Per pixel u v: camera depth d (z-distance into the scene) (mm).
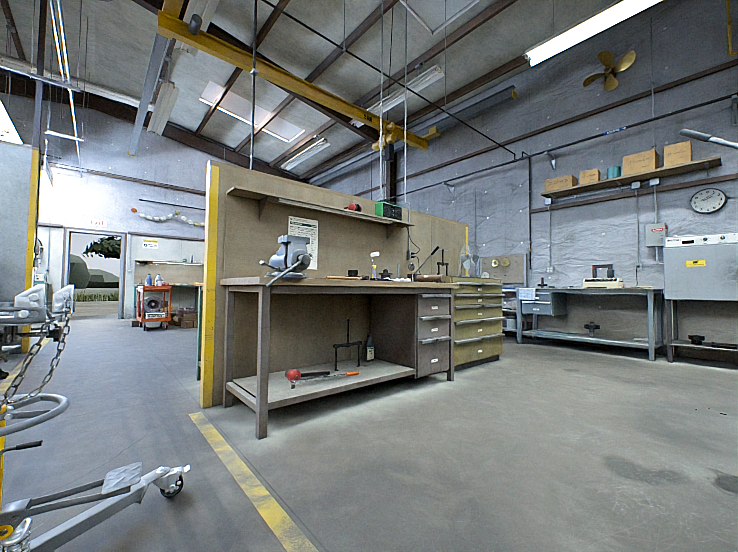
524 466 1520
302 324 2718
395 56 5906
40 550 911
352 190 9780
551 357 4025
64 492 899
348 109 5782
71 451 1615
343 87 6867
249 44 6024
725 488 1366
